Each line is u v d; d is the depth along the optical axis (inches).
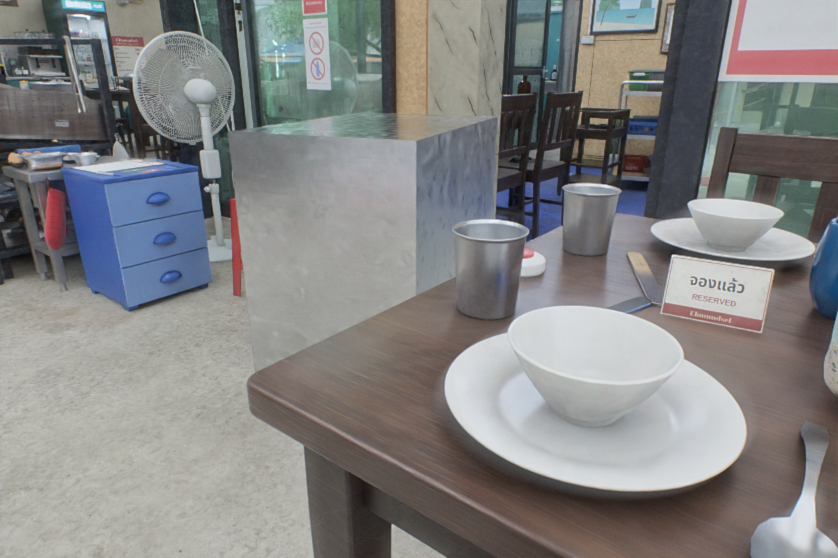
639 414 15.36
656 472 12.63
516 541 11.86
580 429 14.70
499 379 16.89
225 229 143.55
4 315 92.64
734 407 14.70
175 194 95.02
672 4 205.41
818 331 20.87
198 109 116.66
